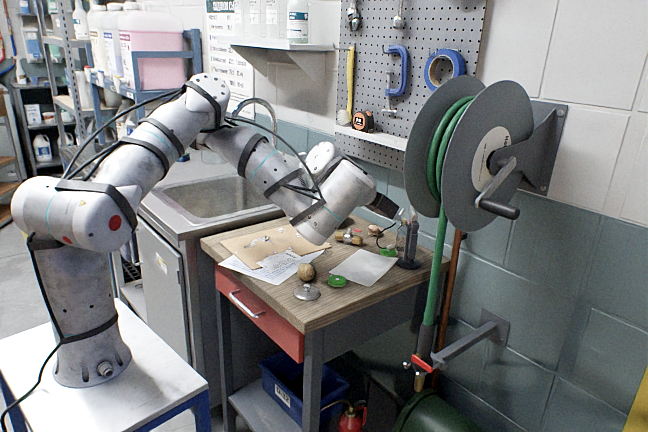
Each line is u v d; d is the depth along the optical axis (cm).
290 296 115.7
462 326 141.3
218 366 172.6
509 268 124.1
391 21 134.6
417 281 129.7
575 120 103.0
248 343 178.5
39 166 455.4
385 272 128.7
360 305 116.6
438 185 96.5
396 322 134.3
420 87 131.5
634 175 96.2
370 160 154.0
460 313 140.7
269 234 148.9
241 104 169.5
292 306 111.6
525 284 121.3
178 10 250.5
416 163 98.8
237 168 112.4
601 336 108.7
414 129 94.8
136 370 100.7
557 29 102.0
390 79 137.8
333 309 111.0
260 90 202.8
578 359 114.3
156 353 106.1
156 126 95.7
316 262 133.1
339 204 109.0
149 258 177.7
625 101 94.6
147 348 107.6
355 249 142.0
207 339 165.1
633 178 96.4
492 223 125.3
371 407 166.6
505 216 87.5
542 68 106.2
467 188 96.1
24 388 94.6
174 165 212.4
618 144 97.3
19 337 109.6
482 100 89.4
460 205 96.6
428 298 104.5
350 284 122.3
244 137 110.9
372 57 143.5
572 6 98.6
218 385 175.6
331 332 116.7
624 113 95.4
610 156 99.0
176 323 167.9
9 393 111.2
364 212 165.7
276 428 156.3
